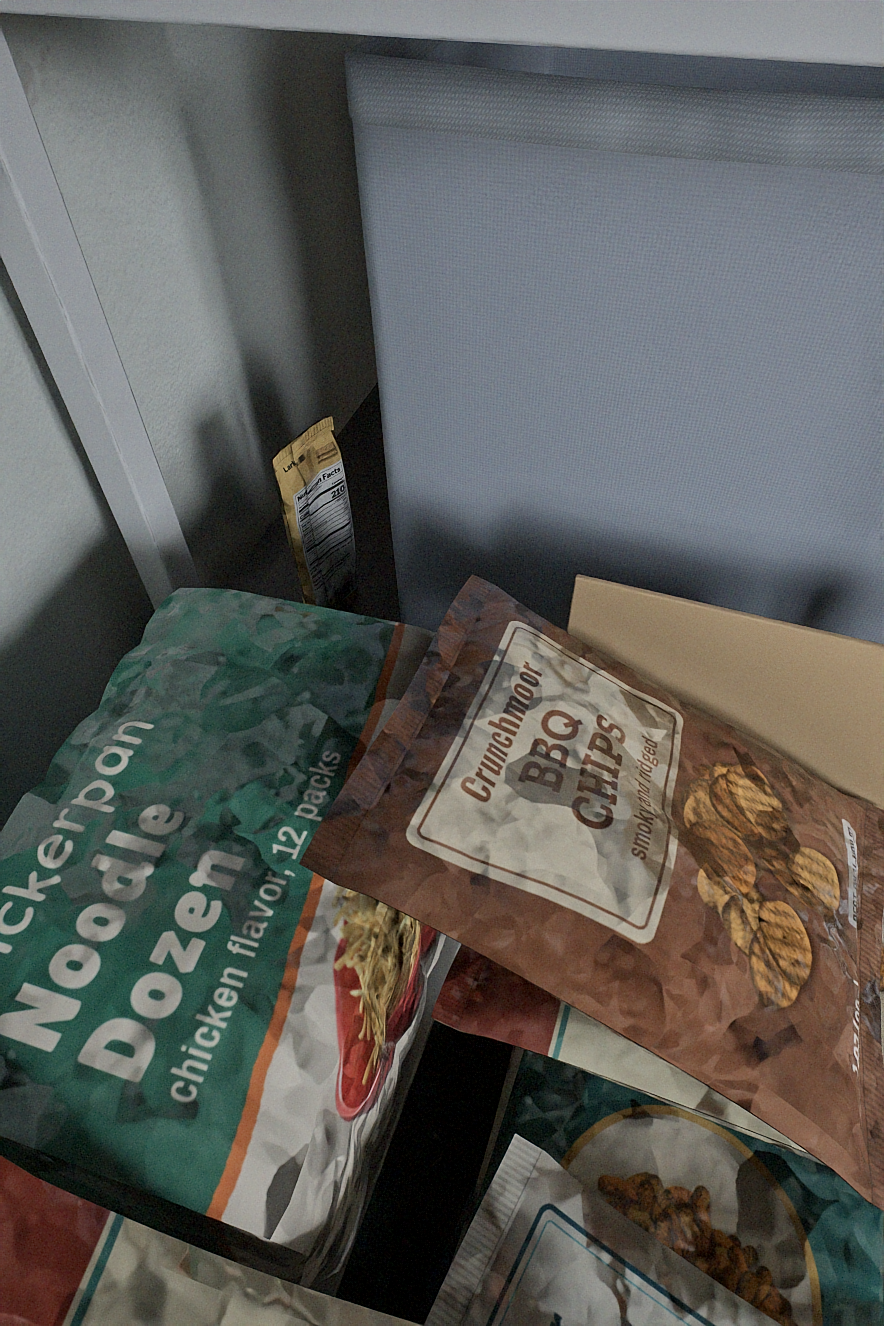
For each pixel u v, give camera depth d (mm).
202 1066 200
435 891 206
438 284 291
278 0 196
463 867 212
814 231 240
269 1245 186
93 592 420
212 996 210
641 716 267
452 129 251
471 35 187
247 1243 191
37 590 382
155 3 206
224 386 483
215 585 530
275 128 465
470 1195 340
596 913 207
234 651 286
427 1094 397
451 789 223
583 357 292
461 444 340
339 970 219
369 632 288
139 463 352
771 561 330
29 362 344
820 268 246
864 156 222
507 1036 250
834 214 235
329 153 527
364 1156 245
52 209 276
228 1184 185
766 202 240
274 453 558
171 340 427
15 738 393
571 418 312
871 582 322
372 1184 280
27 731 400
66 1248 163
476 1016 254
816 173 230
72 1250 163
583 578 284
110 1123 192
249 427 520
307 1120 196
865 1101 223
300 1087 200
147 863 234
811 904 239
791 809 267
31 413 352
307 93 486
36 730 406
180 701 272
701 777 259
